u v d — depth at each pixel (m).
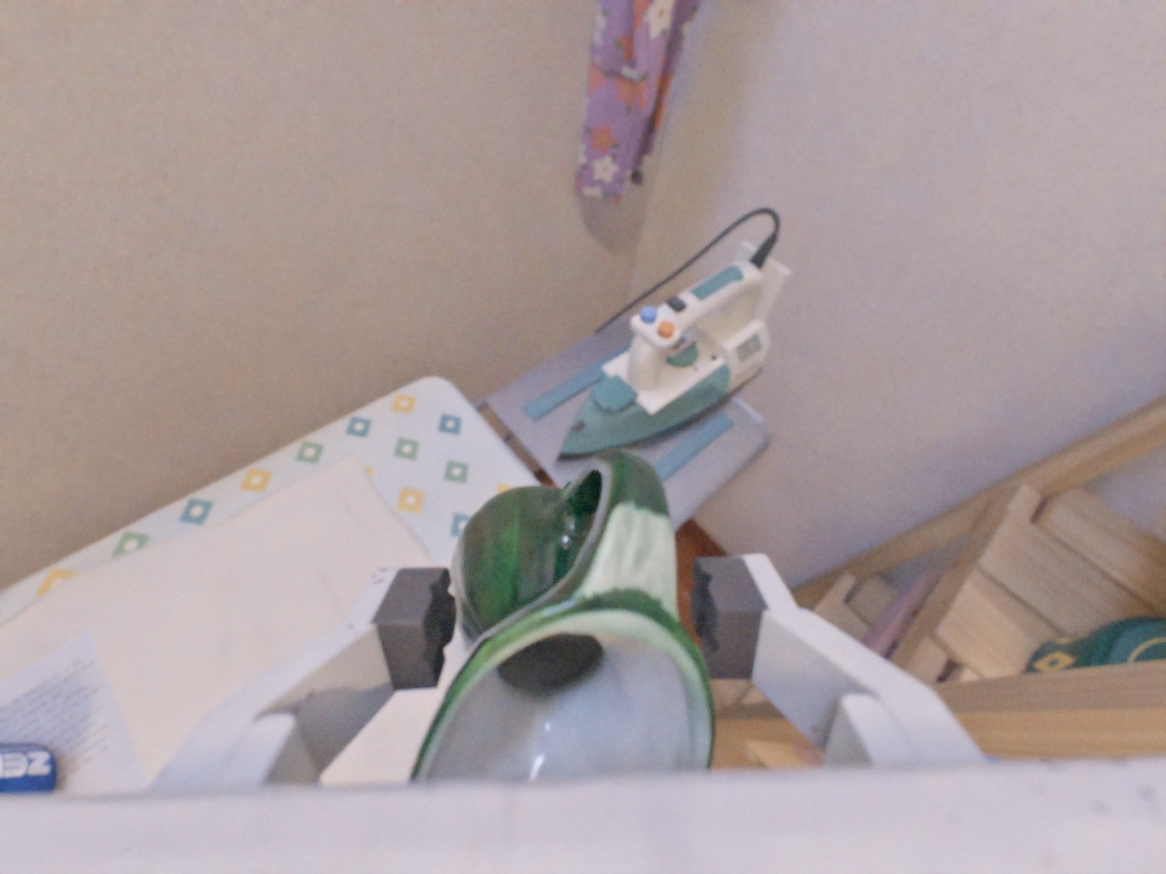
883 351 0.659
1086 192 0.434
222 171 0.410
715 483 0.465
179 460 0.575
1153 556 0.498
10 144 0.322
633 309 1.046
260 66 0.380
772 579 0.086
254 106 0.394
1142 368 0.466
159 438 0.538
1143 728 0.225
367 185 0.500
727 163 0.694
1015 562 0.479
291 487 0.410
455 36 0.459
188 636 0.339
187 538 0.378
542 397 0.501
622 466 0.090
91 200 0.367
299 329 0.562
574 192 0.710
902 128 0.514
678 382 0.451
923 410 0.658
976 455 0.634
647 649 0.093
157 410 0.515
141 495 0.573
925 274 0.570
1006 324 0.533
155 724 0.309
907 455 0.713
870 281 0.623
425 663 0.084
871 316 0.646
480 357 0.834
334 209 0.494
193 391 0.527
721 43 0.614
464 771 0.096
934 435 0.664
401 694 0.331
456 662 0.345
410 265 0.604
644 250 0.923
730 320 0.485
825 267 0.661
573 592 0.076
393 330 0.659
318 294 0.547
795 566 1.074
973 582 0.462
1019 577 0.470
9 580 0.535
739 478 1.066
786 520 1.014
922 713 0.061
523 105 0.557
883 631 0.670
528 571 0.114
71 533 0.546
